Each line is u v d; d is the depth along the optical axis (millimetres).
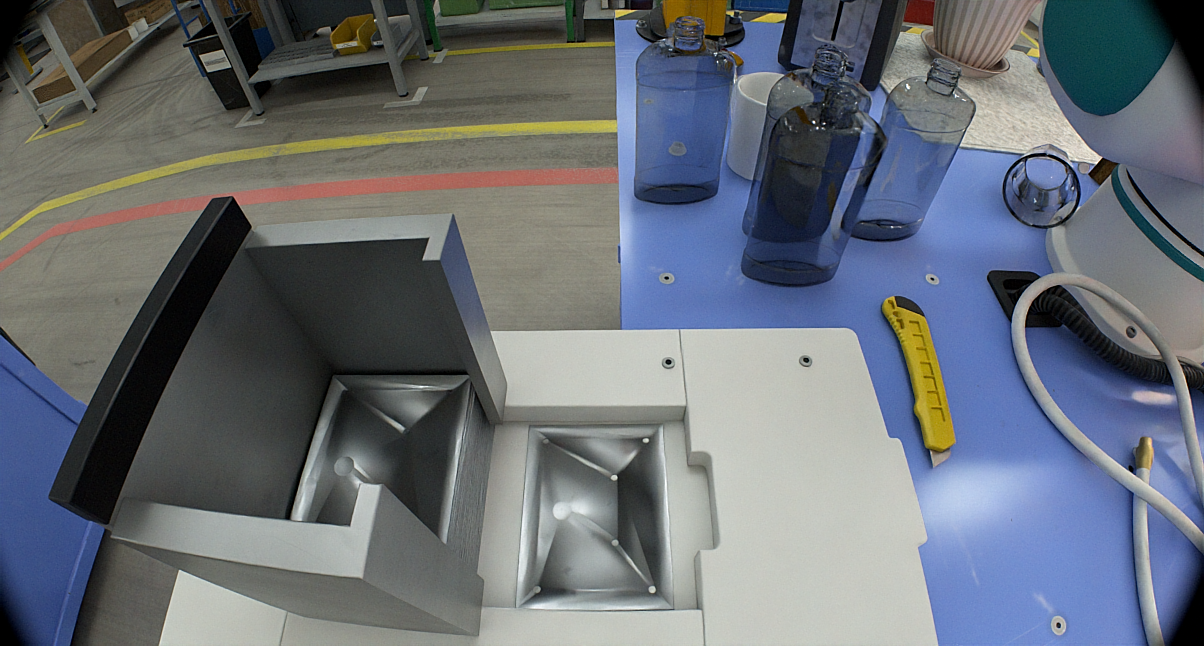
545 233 1739
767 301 463
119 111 2794
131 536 142
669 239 516
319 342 287
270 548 142
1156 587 276
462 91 2392
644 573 292
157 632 977
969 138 624
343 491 263
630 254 505
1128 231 388
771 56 771
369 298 256
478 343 276
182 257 192
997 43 670
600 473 331
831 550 274
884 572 264
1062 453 355
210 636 249
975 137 627
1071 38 295
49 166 2471
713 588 267
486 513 319
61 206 2140
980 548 319
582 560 298
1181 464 332
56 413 945
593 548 302
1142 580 274
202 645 245
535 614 262
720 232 520
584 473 332
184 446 185
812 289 470
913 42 822
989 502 339
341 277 243
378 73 2600
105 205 2079
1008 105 691
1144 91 242
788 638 248
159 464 171
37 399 891
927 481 353
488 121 2201
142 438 163
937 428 365
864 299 461
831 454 310
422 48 2596
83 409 1019
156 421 171
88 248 1882
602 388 346
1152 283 374
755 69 741
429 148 2095
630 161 598
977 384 400
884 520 282
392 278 244
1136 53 234
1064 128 658
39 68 4057
